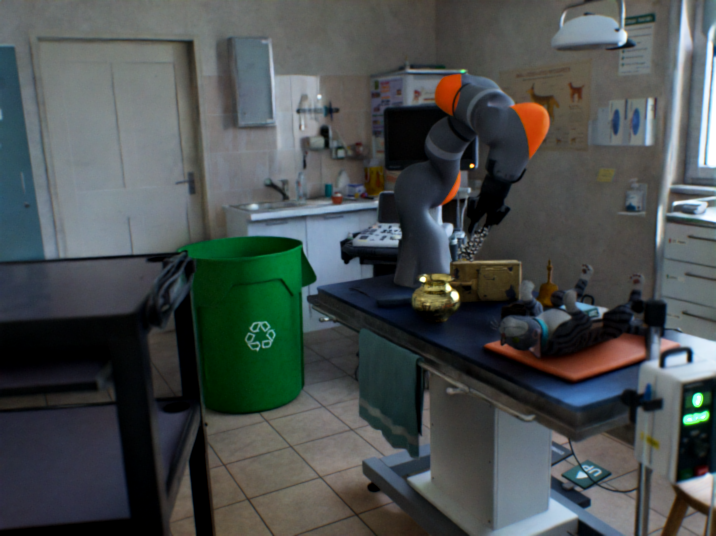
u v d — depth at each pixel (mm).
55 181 3955
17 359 1185
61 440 1517
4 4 3685
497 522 2017
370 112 4868
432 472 2287
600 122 3763
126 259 1596
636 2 3454
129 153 4240
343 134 4798
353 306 2234
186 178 4439
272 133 4544
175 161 4398
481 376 1657
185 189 4449
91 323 1095
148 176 4334
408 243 2428
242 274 3017
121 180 4260
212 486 2572
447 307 1935
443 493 2235
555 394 1444
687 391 1147
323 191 4805
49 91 3963
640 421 1244
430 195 2360
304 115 4630
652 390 1206
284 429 3032
